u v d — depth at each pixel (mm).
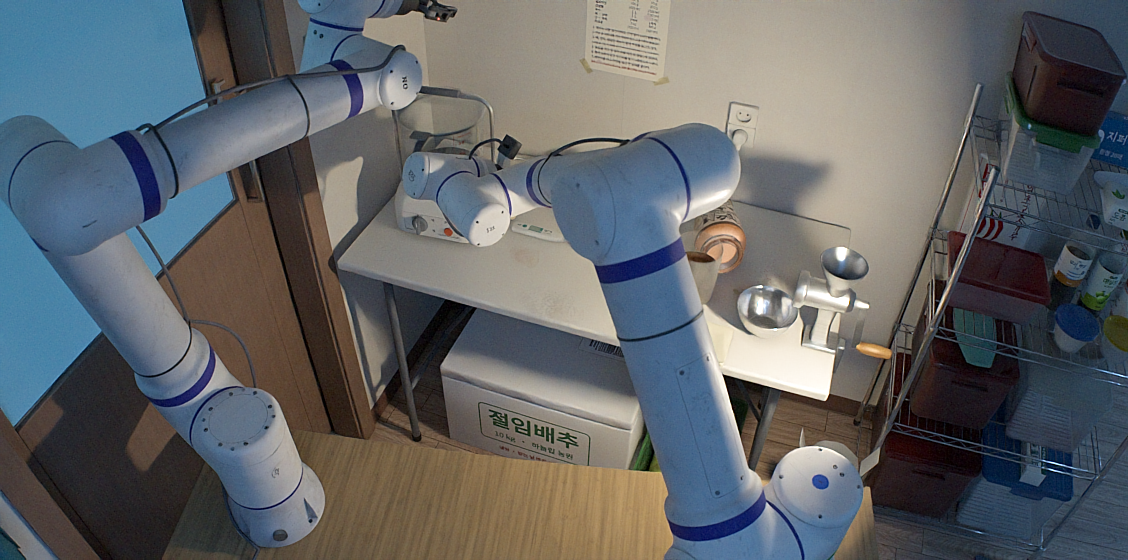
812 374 1659
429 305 2671
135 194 965
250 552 1451
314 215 1860
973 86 1662
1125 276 1671
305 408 2265
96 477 1481
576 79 2081
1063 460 1751
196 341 1378
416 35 2124
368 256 1963
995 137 1713
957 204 1866
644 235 1069
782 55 1817
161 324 1259
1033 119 1372
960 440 1822
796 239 1996
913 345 2028
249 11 1495
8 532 1141
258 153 1134
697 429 1116
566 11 1962
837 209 2023
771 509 1209
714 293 1851
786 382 1646
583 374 2185
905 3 1612
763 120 1948
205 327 1746
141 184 969
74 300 1360
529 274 1907
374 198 2142
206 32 1507
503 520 1516
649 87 2015
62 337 1348
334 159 1904
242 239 1807
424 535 1490
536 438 2257
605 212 1038
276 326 2030
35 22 1119
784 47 1802
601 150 1379
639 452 2390
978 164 1520
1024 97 1404
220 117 1072
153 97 1436
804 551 1189
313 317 2081
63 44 1189
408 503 1544
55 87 1199
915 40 1656
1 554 1042
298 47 1645
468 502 1547
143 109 1419
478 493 1562
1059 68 1279
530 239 2003
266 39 1537
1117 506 2123
